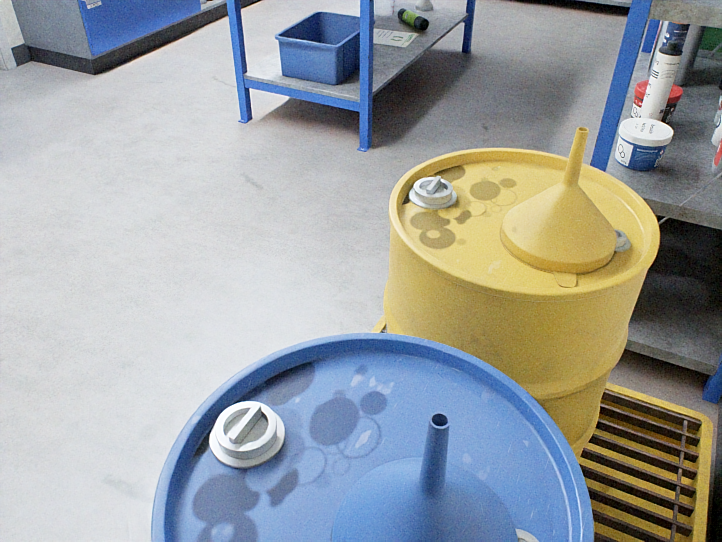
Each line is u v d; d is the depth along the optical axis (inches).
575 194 33.77
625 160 58.10
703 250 75.10
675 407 54.92
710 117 67.22
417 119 113.85
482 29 154.09
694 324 64.97
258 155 102.75
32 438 58.99
